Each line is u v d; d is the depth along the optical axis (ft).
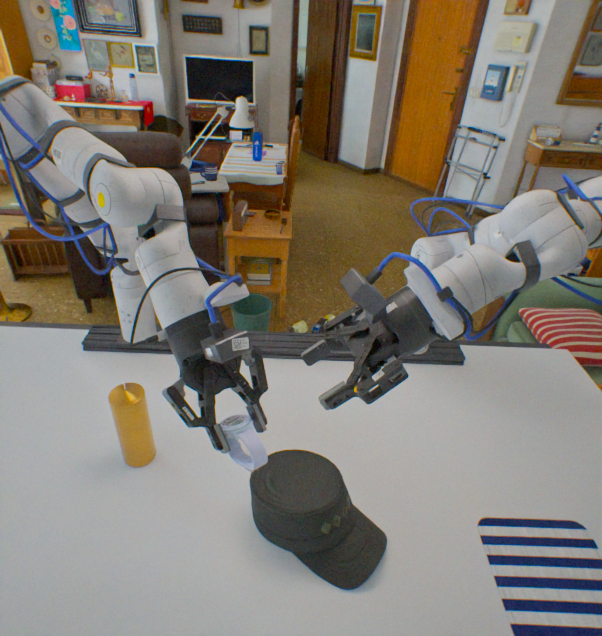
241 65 14.775
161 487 2.960
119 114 14.148
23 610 2.321
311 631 2.317
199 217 8.662
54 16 13.550
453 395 3.881
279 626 2.327
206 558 2.593
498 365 4.268
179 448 3.234
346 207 15.120
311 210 14.675
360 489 3.045
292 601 2.430
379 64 16.291
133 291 3.726
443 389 3.937
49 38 13.899
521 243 1.667
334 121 18.718
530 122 13.405
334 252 12.153
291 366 4.069
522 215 1.667
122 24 13.722
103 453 3.153
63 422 3.361
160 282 1.751
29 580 2.439
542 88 12.890
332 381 3.936
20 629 2.253
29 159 2.303
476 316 9.916
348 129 18.531
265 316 8.040
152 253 1.748
